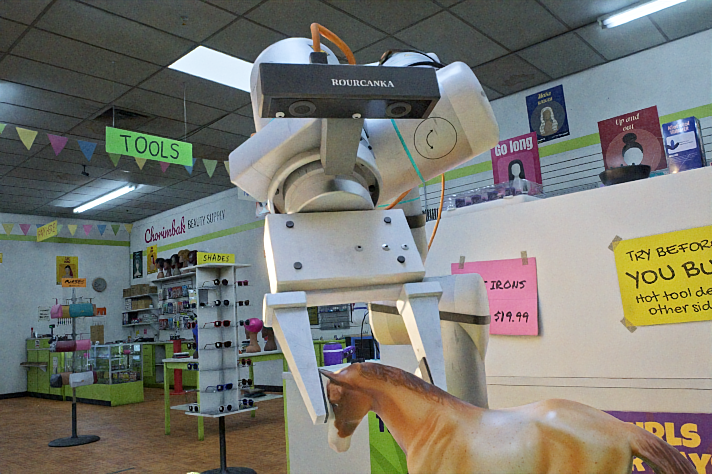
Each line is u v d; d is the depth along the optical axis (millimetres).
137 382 9048
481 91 557
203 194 10839
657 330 1369
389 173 579
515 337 1616
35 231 11545
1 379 10690
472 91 551
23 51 4987
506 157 6777
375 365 349
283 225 427
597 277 1474
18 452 5495
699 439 1289
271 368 9412
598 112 6081
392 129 567
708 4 4938
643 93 5781
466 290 960
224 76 5803
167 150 5598
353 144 420
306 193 440
